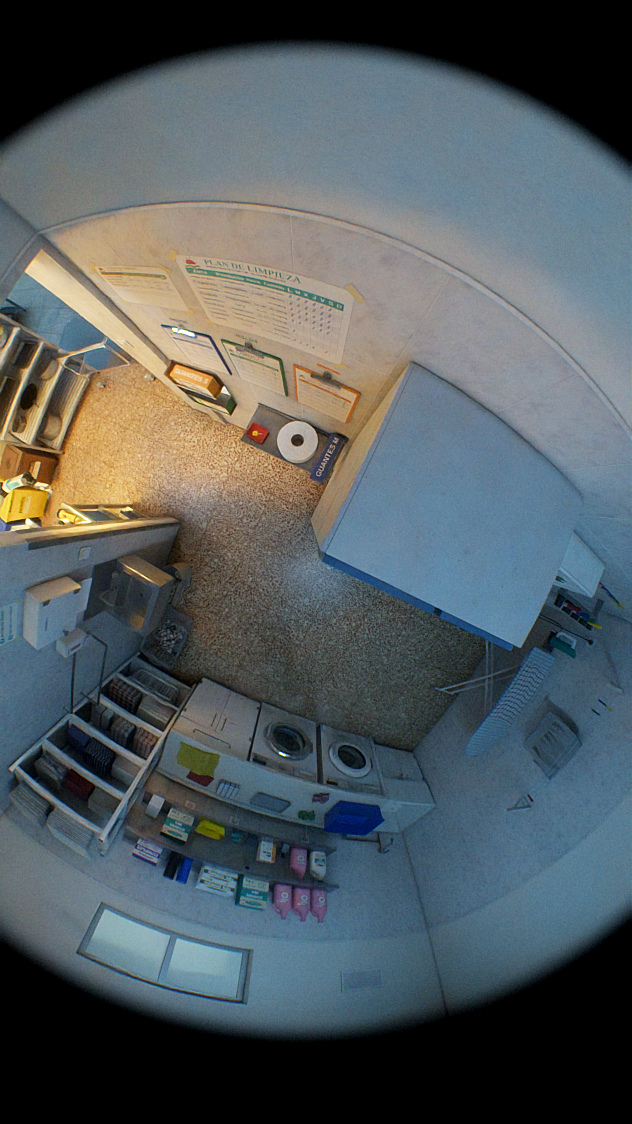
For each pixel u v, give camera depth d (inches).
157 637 93.30
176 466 91.97
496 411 19.62
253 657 99.29
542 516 20.92
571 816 25.91
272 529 93.89
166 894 27.62
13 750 30.13
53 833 24.19
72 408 84.10
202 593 96.86
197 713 77.62
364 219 8.25
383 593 95.71
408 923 28.63
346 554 21.63
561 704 52.61
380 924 29.36
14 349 52.34
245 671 100.08
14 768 28.17
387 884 46.50
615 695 36.40
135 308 25.90
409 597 22.50
